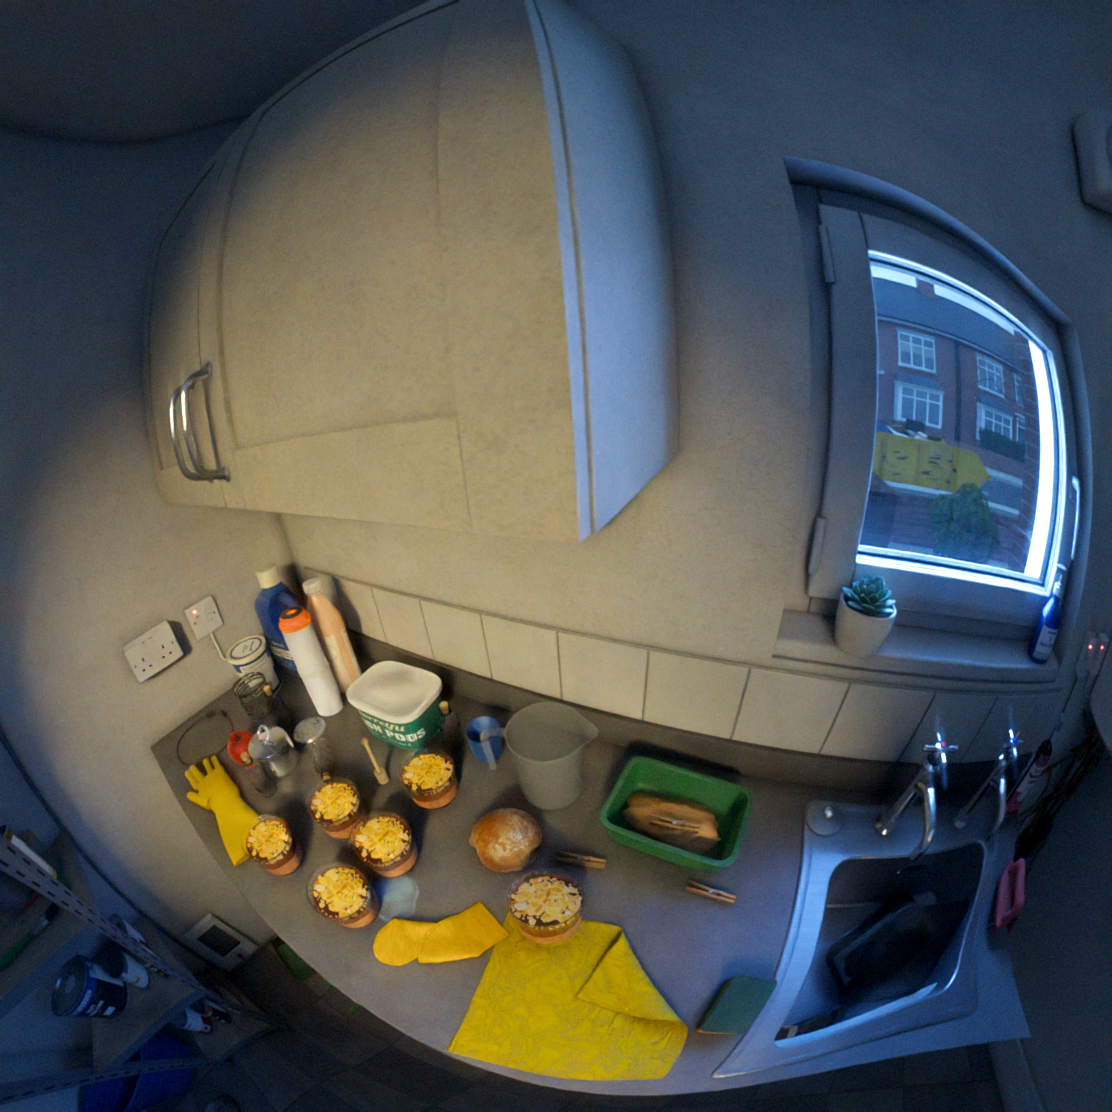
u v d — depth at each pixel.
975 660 0.358
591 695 0.675
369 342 0.233
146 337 0.456
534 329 0.177
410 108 0.141
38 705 0.244
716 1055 0.145
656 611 0.566
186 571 0.733
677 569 0.526
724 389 0.412
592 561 0.581
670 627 0.565
